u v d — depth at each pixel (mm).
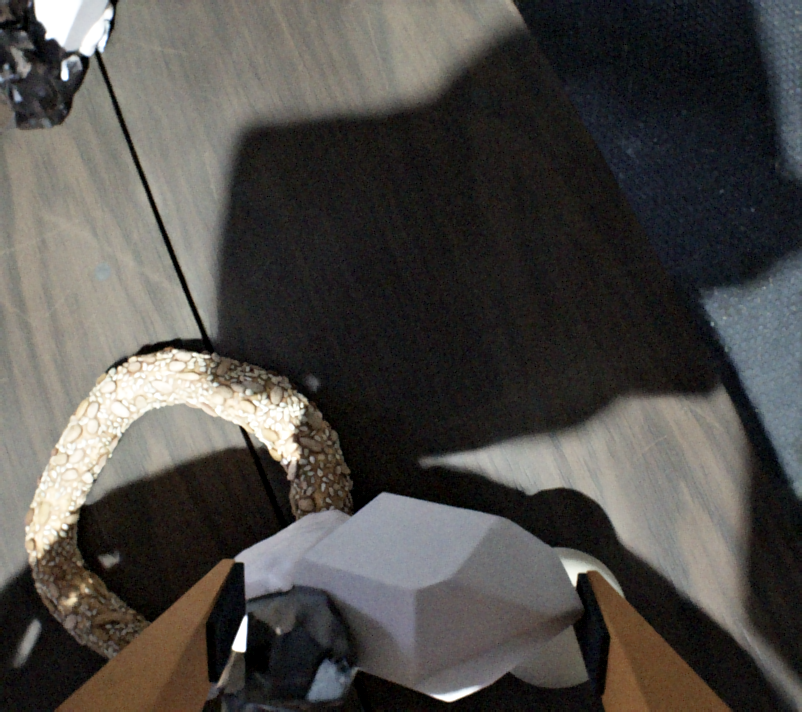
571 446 345
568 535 339
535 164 367
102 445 342
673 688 151
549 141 368
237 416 343
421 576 192
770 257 1123
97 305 367
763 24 1184
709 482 339
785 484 1072
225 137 377
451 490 345
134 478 353
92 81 387
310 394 355
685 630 329
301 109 377
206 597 188
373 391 354
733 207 1138
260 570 218
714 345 1107
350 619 201
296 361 358
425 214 365
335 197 369
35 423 360
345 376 355
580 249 359
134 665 155
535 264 359
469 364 353
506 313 356
